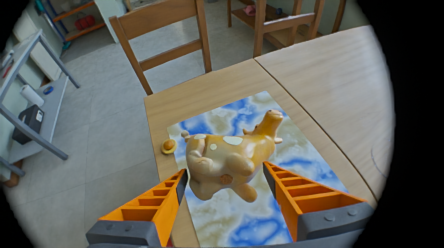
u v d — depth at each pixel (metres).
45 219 1.089
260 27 0.849
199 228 0.287
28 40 1.352
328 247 0.055
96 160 1.326
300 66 0.478
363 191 0.263
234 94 0.458
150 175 1.173
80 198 1.153
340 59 0.468
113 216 0.107
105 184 1.189
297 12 1.093
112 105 1.686
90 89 1.934
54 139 1.559
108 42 2.639
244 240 0.264
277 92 0.435
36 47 1.932
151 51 2.181
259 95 0.439
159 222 0.098
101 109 1.682
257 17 0.818
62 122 1.684
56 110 1.494
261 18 0.813
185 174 0.165
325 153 0.321
